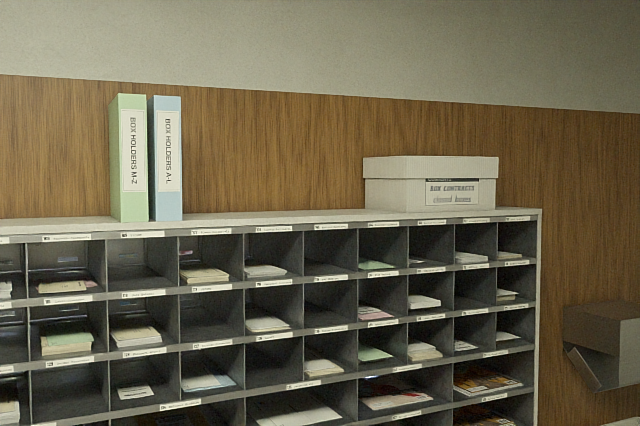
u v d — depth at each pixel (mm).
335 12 1955
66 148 1635
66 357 1409
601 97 2489
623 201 2578
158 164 1474
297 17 1899
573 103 2423
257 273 1647
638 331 2270
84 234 1411
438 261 1940
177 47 1746
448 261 1896
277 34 1874
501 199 2291
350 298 1768
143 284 1540
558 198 2416
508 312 2139
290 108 1906
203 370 1752
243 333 1595
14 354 1431
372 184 1975
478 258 1935
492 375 2128
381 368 1780
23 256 1687
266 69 1865
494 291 1958
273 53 1872
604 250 2544
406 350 1818
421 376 2039
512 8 2265
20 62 1577
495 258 1950
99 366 1602
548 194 2392
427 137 2133
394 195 1863
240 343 1589
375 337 1972
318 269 1780
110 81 1674
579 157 2454
